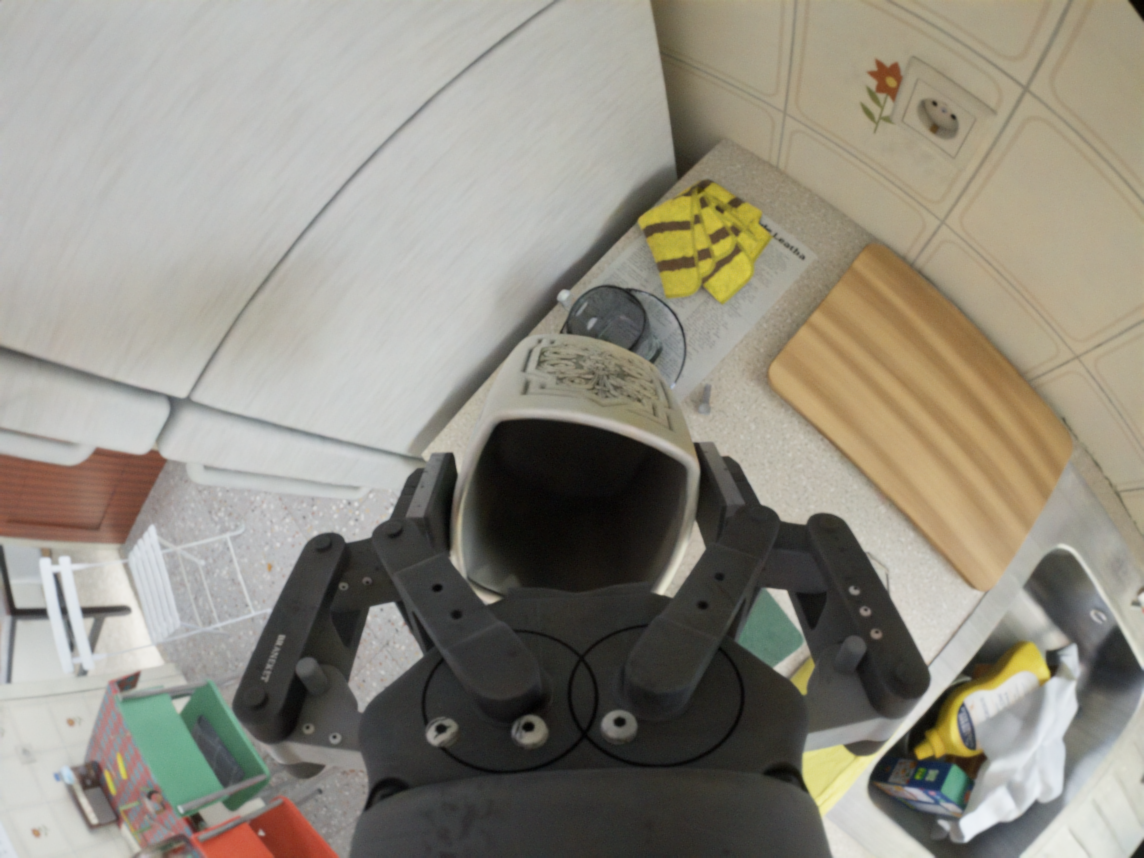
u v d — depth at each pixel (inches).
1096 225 8.25
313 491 22.31
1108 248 8.28
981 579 15.22
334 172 11.22
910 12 8.55
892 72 11.16
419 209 14.41
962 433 16.43
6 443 8.01
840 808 15.42
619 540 8.19
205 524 72.53
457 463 22.56
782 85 15.82
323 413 17.71
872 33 10.38
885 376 17.71
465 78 11.79
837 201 19.50
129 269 8.36
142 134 6.57
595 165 18.93
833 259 19.65
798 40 13.05
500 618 3.92
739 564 3.99
